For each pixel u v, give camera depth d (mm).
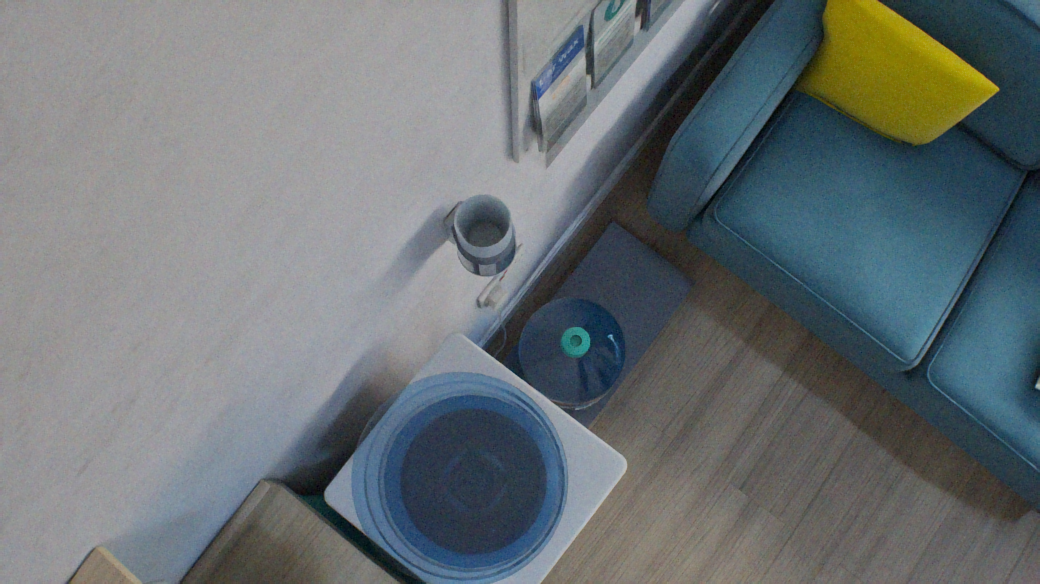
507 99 1084
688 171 1762
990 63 1678
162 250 605
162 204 567
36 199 447
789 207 1864
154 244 590
